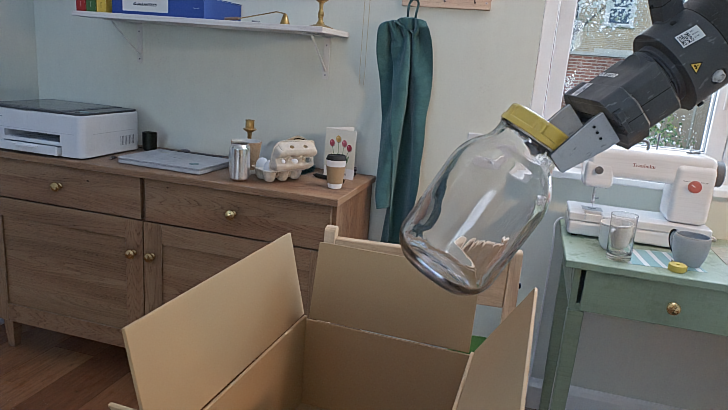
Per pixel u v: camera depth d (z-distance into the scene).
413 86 1.979
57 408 1.937
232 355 0.589
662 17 0.543
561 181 1.968
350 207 1.907
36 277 2.156
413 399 0.721
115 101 2.397
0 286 2.206
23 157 2.025
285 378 0.709
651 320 1.524
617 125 0.542
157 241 1.959
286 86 2.172
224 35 2.199
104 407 1.963
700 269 1.530
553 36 1.947
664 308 1.508
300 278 1.844
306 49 2.120
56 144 2.003
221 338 0.573
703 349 1.955
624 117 0.511
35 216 2.085
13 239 2.148
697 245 1.507
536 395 2.140
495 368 0.547
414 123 2.001
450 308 0.696
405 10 1.992
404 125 2.062
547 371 2.055
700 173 1.645
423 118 1.992
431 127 2.053
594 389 2.089
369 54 2.059
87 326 2.127
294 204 1.788
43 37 2.429
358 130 2.130
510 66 1.935
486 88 1.972
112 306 2.084
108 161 2.007
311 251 1.804
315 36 2.100
